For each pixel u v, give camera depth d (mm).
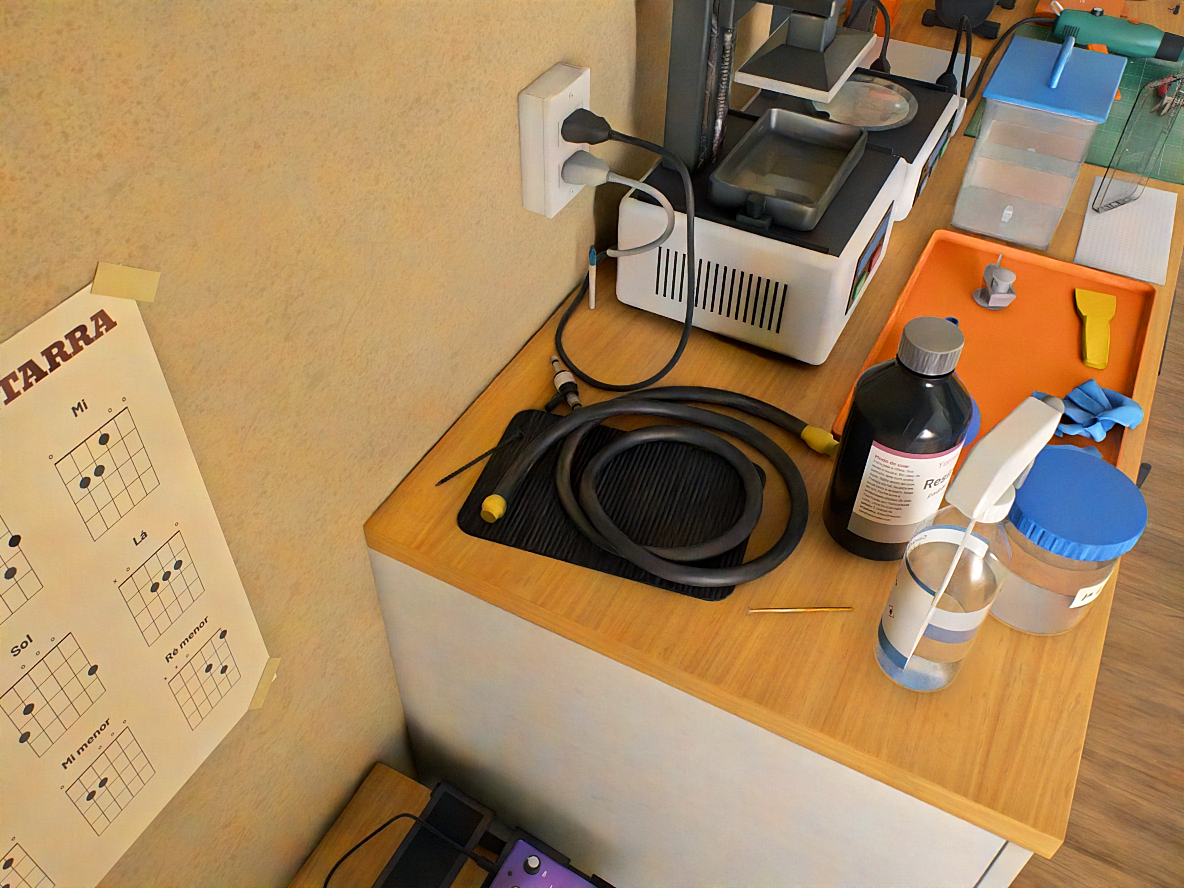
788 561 873
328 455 816
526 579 858
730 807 899
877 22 1611
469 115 831
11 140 481
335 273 743
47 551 586
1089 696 781
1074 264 1164
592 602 841
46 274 524
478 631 919
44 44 480
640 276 1071
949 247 1206
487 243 932
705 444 957
